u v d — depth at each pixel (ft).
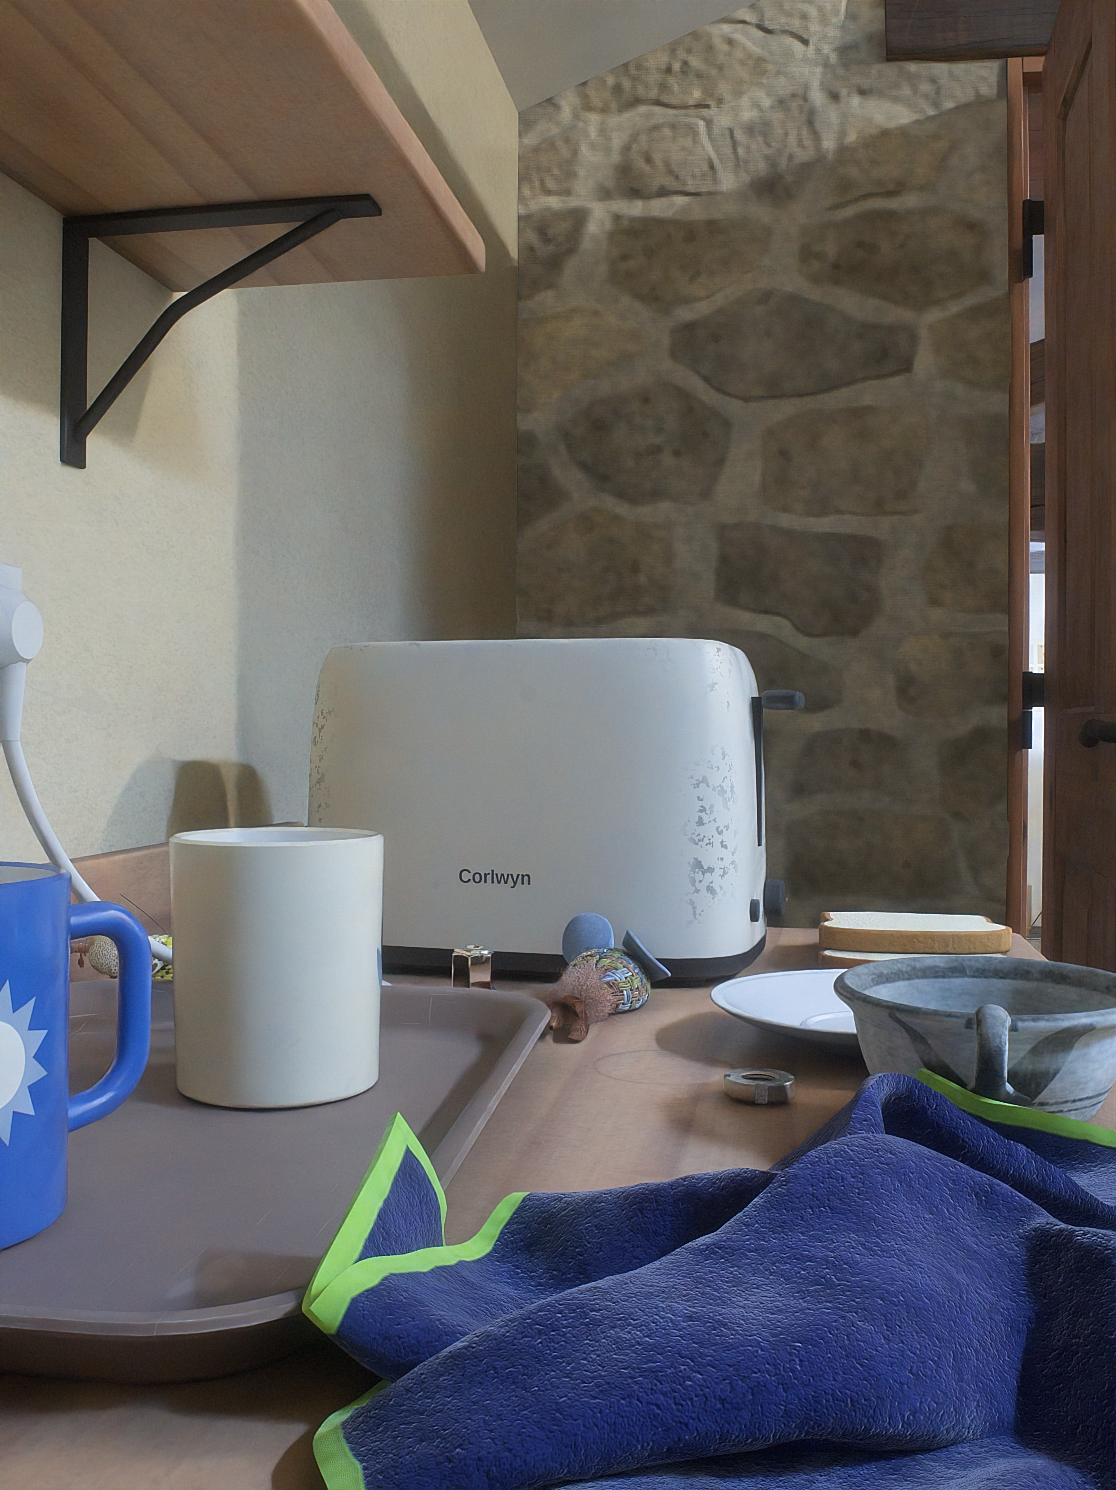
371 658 2.555
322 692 2.611
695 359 5.994
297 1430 0.865
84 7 1.631
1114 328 4.232
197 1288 1.061
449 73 4.895
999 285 5.778
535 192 6.106
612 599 6.074
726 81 5.947
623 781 2.405
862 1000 1.463
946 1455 0.800
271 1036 1.559
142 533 2.626
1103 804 4.353
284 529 3.361
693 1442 0.754
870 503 5.875
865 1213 0.908
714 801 2.409
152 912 2.570
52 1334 0.861
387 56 4.150
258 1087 1.560
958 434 5.817
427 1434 0.764
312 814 2.622
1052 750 5.434
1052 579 5.453
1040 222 5.650
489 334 5.578
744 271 5.963
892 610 5.879
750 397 5.958
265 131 1.987
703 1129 1.545
